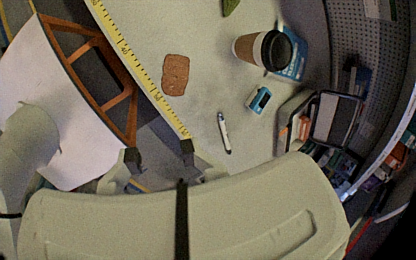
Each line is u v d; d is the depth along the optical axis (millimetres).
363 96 301
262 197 54
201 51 250
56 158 278
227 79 286
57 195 51
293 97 367
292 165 66
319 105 369
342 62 392
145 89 242
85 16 795
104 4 173
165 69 234
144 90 242
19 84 190
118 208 53
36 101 221
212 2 224
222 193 60
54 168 283
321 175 53
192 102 279
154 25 211
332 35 381
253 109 294
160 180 1548
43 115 227
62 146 276
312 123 398
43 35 188
